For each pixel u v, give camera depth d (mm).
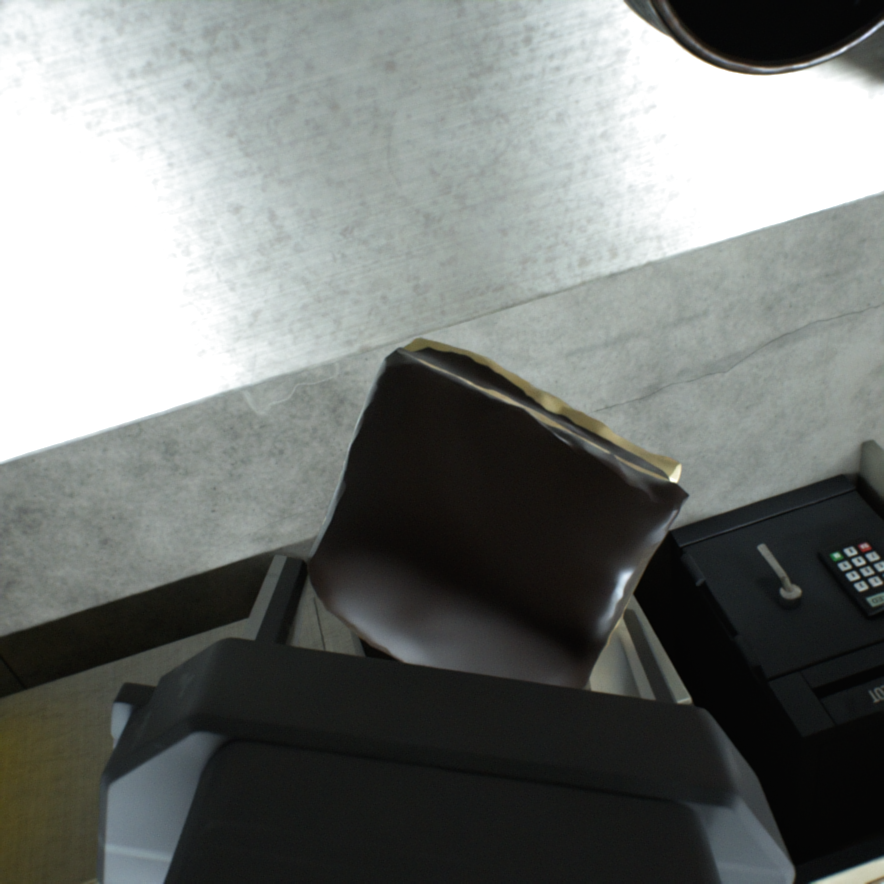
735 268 1609
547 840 148
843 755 1640
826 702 1610
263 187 387
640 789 160
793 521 1914
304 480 1649
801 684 1644
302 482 1650
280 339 430
